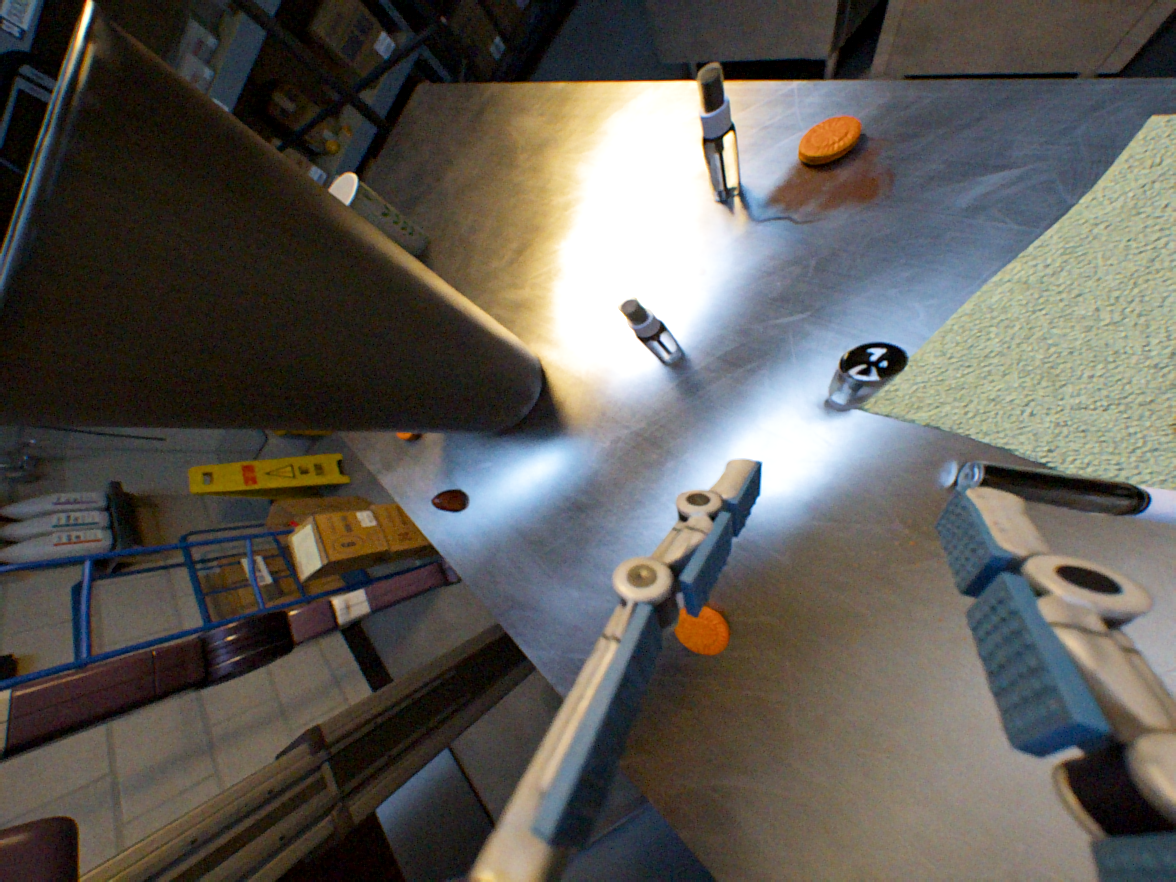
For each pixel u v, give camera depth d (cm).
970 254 23.1
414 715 54.7
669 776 27.0
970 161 23.8
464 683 63.3
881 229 25.7
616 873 63.9
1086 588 6.5
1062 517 19.6
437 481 44.0
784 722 24.2
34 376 13.4
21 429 182.8
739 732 25.3
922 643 21.5
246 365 17.2
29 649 122.2
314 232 16.5
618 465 32.8
